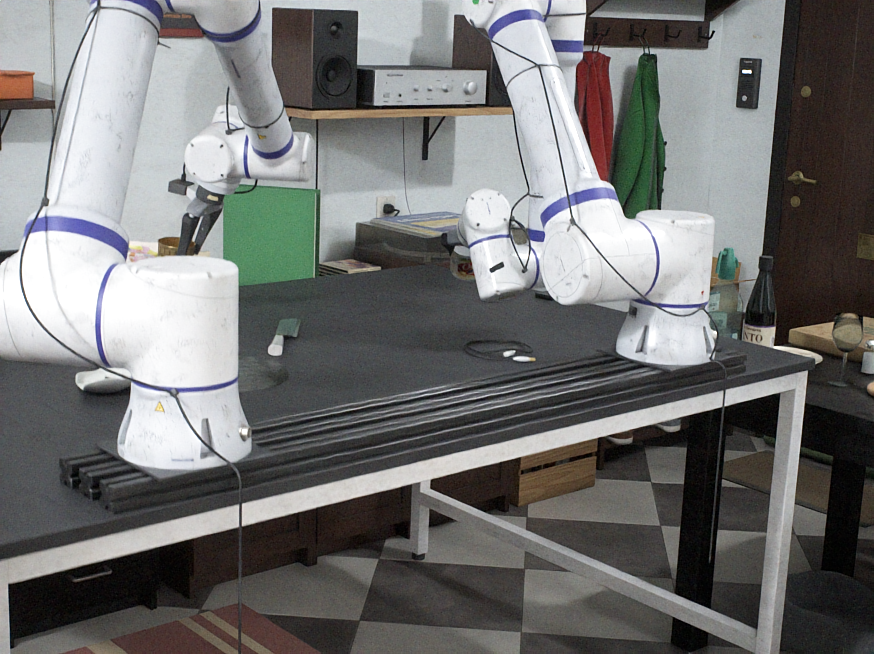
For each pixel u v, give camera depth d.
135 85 2.187
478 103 4.124
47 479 2.078
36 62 3.606
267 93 2.549
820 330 3.742
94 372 2.595
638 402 2.650
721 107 5.424
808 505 4.710
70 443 2.249
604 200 2.652
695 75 5.328
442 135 4.557
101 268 2.030
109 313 1.989
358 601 3.814
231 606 3.741
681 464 5.106
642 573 4.086
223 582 3.902
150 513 1.970
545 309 3.423
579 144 2.713
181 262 2.053
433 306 3.405
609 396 2.609
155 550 3.657
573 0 2.894
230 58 2.427
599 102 4.912
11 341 2.021
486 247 2.967
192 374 1.999
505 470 4.473
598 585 3.987
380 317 3.260
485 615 3.758
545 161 2.709
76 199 2.082
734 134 5.391
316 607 3.766
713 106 5.434
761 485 4.896
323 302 3.401
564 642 3.615
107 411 2.432
